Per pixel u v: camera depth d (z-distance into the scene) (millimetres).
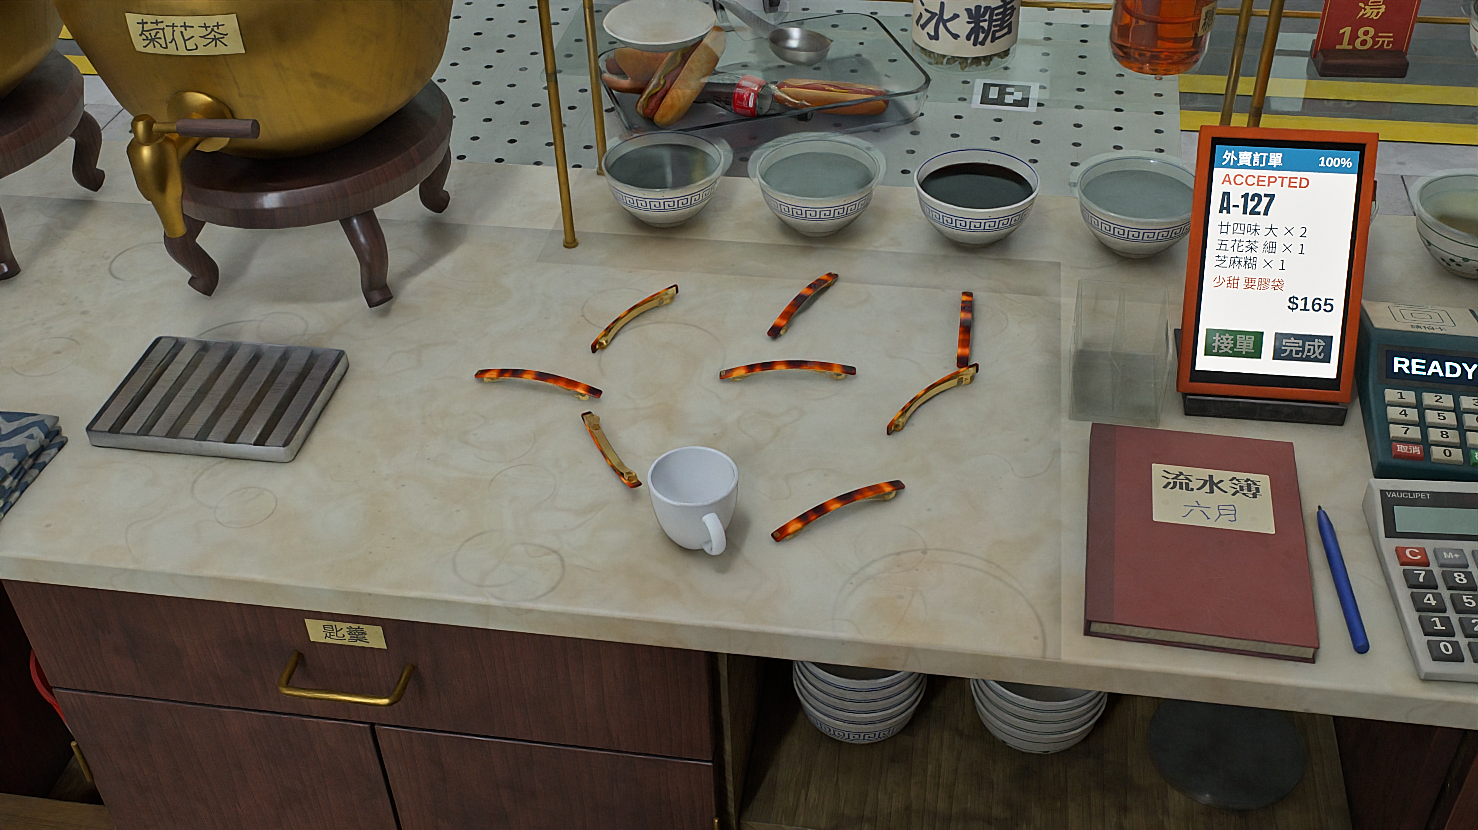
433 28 1229
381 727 1207
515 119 2009
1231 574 1038
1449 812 1074
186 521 1133
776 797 1274
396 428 1212
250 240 1440
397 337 1310
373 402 1240
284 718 1220
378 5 1153
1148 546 1062
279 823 1314
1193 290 1193
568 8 2283
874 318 1313
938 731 1324
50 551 1111
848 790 1277
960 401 1220
